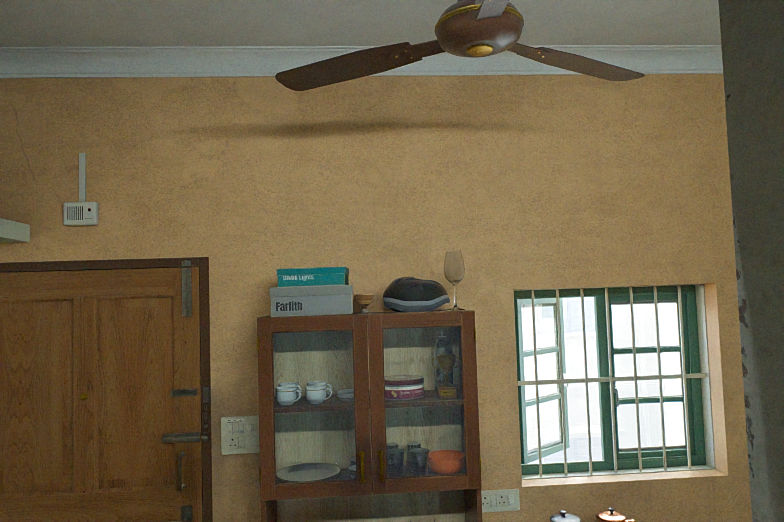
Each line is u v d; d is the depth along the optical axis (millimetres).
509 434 2500
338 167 2517
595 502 2508
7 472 2360
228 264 2462
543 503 2493
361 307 2489
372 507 2425
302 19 2214
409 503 2436
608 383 2706
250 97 2509
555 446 2866
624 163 2604
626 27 2370
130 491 2384
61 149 2443
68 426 2391
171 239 2452
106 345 2415
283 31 2307
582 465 2676
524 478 2587
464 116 2567
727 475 2554
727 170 2635
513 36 1418
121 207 2445
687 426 2653
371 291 2496
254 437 2421
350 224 2506
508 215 2555
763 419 275
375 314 2180
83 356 2402
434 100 2562
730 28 291
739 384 2581
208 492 2404
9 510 2348
